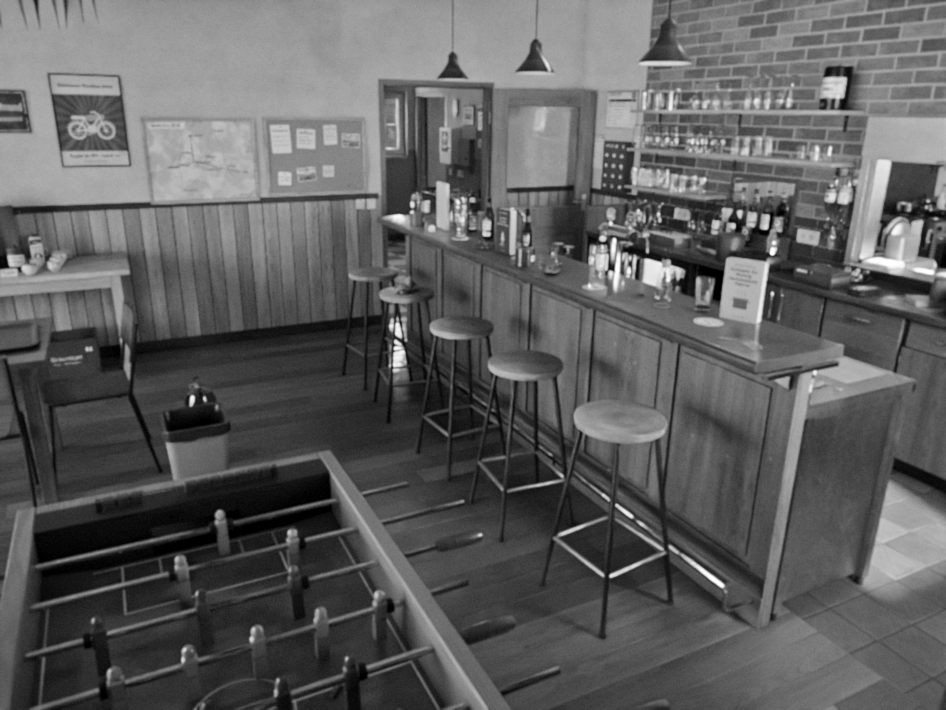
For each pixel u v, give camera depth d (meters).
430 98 10.232
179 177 5.427
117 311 4.945
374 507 3.516
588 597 2.882
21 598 1.398
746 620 2.755
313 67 5.637
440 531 3.322
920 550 3.224
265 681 1.375
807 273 4.210
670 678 2.473
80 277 4.738
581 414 2.664
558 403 3.214
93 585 1.644
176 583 1.655
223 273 5.788
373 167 6.085
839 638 2.675
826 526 2.771
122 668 1.402
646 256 5.453
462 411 4.655
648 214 3.556
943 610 2.836
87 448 4.084
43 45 4.830
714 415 2.776
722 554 2.830
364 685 1.369
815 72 4.572
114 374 3.910
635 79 6.079
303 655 1.442
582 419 2.621
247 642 1.475
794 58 4.696
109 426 4.369
